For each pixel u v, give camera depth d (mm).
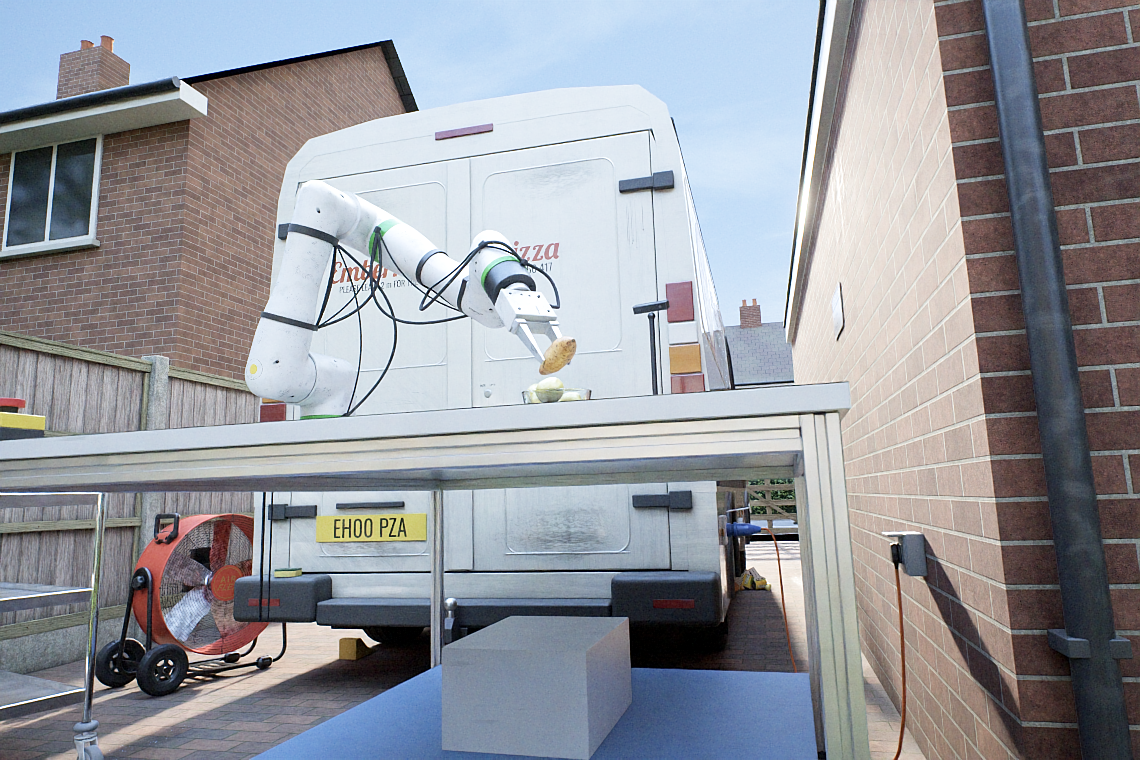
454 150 3270
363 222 1768
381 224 1801
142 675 2998
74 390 3958
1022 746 1230
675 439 724
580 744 1537
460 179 3226
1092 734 1130
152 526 4324
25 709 2023
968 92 1401
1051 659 1229
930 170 1564
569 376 2979
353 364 3232
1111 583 1224
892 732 2317
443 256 1758
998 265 1342
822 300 4147
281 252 3415
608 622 1906
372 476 1969
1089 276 1302
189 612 3381
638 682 2146
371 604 2916
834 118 3058
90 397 4051
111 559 4108
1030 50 1310
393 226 1796
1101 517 1242
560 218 3094
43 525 3703
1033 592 1250
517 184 3167
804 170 4083
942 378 1591
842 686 650
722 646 3567
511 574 2915
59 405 3867
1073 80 1358
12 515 3583
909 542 1900
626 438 737
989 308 1335
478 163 3230
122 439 893
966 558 1500
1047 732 1215
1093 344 1284
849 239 2877
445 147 3284
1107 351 1277
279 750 1649
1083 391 1277
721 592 2707
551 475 2414
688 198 3250
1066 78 1361
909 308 1873
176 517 3298
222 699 2980
